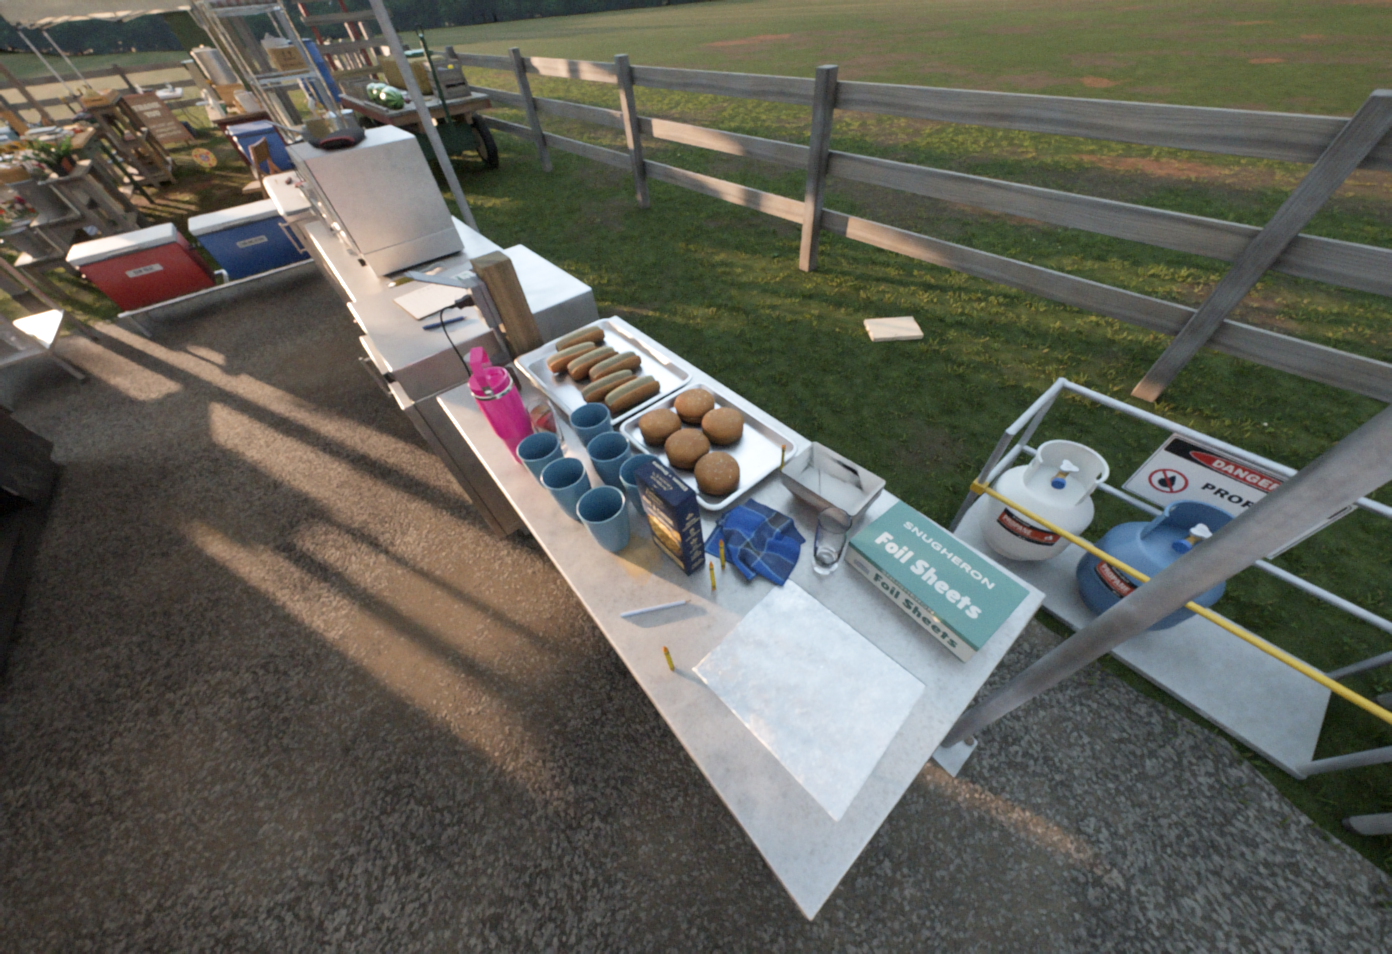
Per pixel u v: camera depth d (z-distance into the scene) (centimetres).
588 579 81.8
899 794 57.7
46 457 243.5
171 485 238.7
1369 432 42.0
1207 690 139.7
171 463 250.9
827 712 64.6
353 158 164.9
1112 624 71.8
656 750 141.1
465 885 122.6
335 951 115.6
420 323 141.9
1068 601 161.6
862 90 267.7
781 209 357.2
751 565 79.5
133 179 616.4
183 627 181.4
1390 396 179.1
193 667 169.7
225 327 359.9
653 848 125.1
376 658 167.3
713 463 92.0
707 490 91.7
